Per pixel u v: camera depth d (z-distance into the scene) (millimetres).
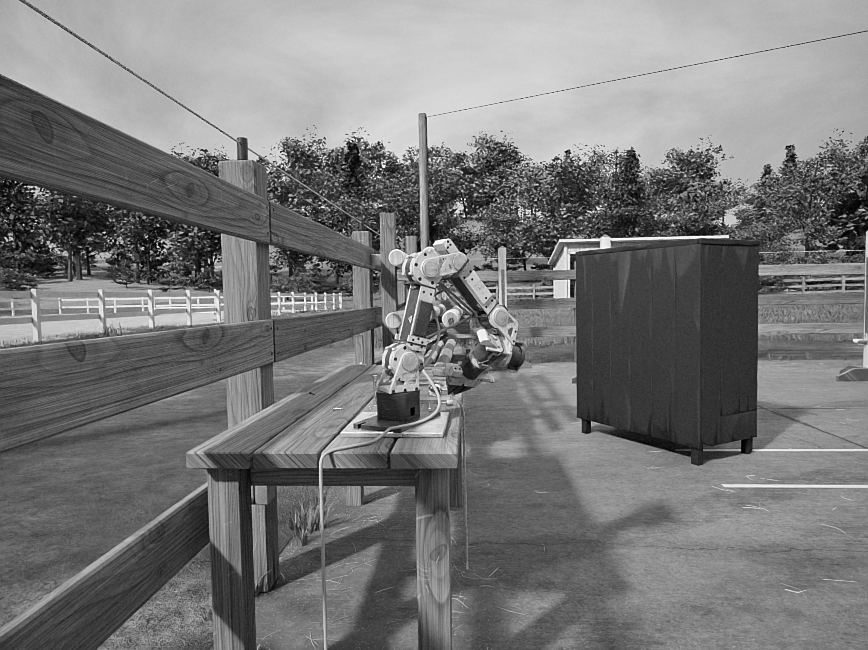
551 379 6328
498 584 1874
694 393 3082
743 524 2318
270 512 1876
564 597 1787
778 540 2164
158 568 1159
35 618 834
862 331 7510
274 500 1914
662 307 3242
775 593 1788
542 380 6267
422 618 1235
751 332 3240
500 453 3419
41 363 853
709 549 2100
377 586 1876
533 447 3539
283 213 1968
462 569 1982
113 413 1021
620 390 3543
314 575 1958
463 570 1974
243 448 1222
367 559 2070
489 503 2603
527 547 2144
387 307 3628
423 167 7720
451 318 3108
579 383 3860
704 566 1971
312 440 1279
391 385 1352
